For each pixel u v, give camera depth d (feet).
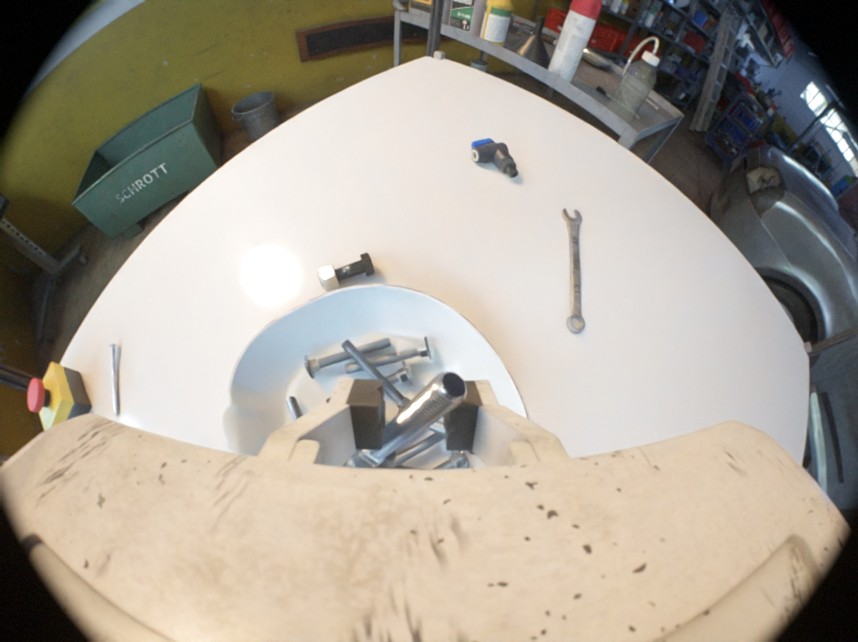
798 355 1.079
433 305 0.806
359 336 0.863
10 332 2.022
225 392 0.778
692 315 1.042
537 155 1.277
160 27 2.052
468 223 1.070
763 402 0.923
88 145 2.775
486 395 0.282
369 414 0.264
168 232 0.962
